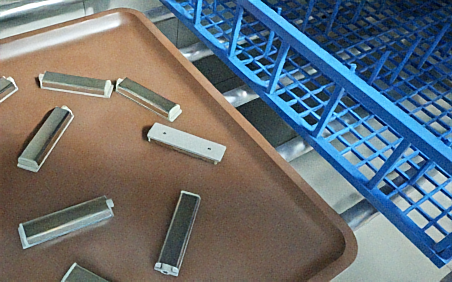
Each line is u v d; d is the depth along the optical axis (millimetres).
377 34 575
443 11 654
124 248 345
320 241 363
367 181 401
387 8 625
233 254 350
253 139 411
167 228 360
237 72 500
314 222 371
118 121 435
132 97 453
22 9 563
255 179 402
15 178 379
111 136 421
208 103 452
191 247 351
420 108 484
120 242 348
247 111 807
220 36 554
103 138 419
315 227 369
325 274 326
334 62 374
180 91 473
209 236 359
